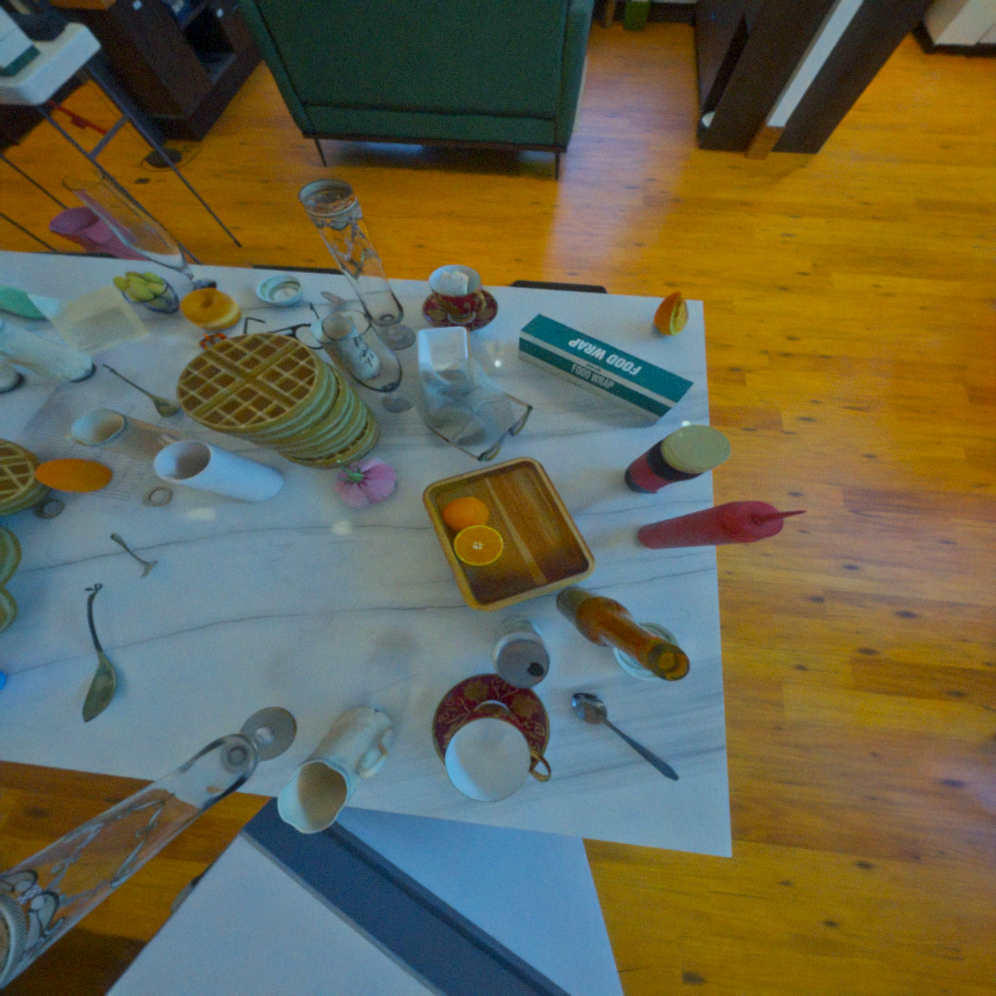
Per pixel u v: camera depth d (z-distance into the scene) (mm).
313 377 295
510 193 1905
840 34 1524
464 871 382
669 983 869
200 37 2111
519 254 1745
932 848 955
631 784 318
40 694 345
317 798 261
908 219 1818
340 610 370
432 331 439
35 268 545
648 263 1719
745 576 1204
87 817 987
